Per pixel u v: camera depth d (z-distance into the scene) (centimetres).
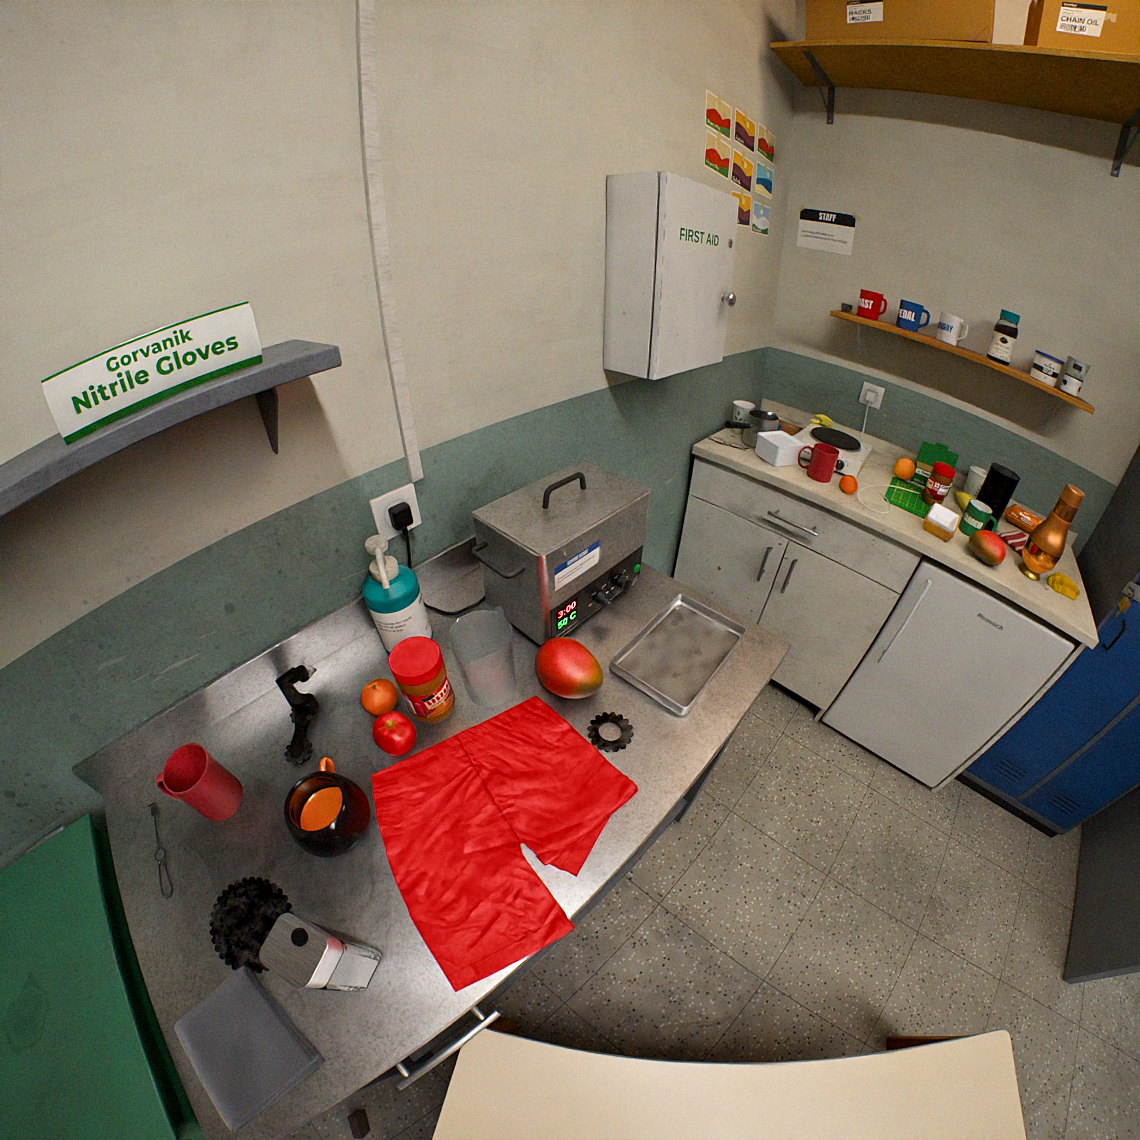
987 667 93.5
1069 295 67.7
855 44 55.0
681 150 76.7
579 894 44.5
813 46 62.2
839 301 127.1
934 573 98.4
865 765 136.6
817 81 76.1
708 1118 40.0
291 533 60.6
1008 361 86.6
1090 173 44.8
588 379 93.1
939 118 67.0
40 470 21.6
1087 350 70.4
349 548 69.6
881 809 122.0
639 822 51.6
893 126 78.6
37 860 32.1
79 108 15.6
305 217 40.9
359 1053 27.7
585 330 85.5
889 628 115.3
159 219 28.7
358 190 43.4
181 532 47.6
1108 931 50.5
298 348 40.5
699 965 92.0
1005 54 34.3
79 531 36.4
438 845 48.7
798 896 104.1
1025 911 77.0
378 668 71.6
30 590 32.6
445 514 81.9
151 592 46.7
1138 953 37.3
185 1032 23.2
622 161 68.7
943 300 100.4
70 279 24.6
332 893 42.5
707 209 72.6
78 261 24.3
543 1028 80.0
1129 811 69.6
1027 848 94.0
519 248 65.3
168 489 44.2
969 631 95.3
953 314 100.2
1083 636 67.0
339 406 57.8
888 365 125.7
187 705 55.0
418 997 33.9
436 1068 68.9
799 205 117.3
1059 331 75.3
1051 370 76.1
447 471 77.8
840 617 127.3
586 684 62.6
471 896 43.8
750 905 104.4
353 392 58.4
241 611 58.9
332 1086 23.9
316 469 59.5
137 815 44.8
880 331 122.0
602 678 64.4
